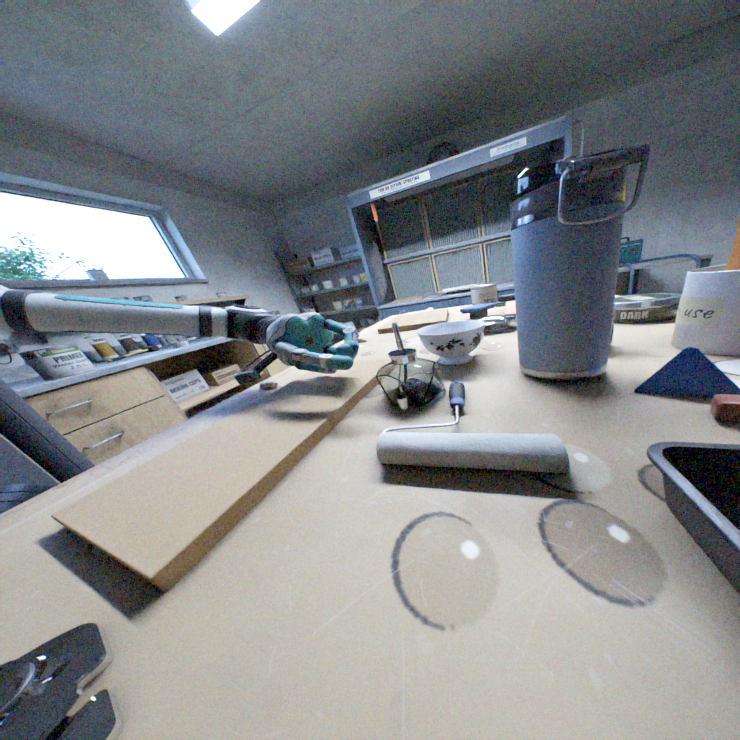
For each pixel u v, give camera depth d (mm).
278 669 92
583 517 126
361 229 2234
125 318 328
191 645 104
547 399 238
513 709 75
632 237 2195
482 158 1645
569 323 229
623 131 1918
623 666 79
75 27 1019
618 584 98
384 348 567
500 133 2128
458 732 73
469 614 98
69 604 130
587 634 87
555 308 228
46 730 83
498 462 154
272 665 94
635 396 218
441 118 2021
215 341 1556
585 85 1866
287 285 3136
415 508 148
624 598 94
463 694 79
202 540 143
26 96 1254
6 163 1302
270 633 103
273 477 189
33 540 179
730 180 1876
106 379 1106
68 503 214
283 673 91
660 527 115
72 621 121
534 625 92
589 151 2023
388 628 98
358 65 1419
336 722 78
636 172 2001
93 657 102
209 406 2086
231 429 266
